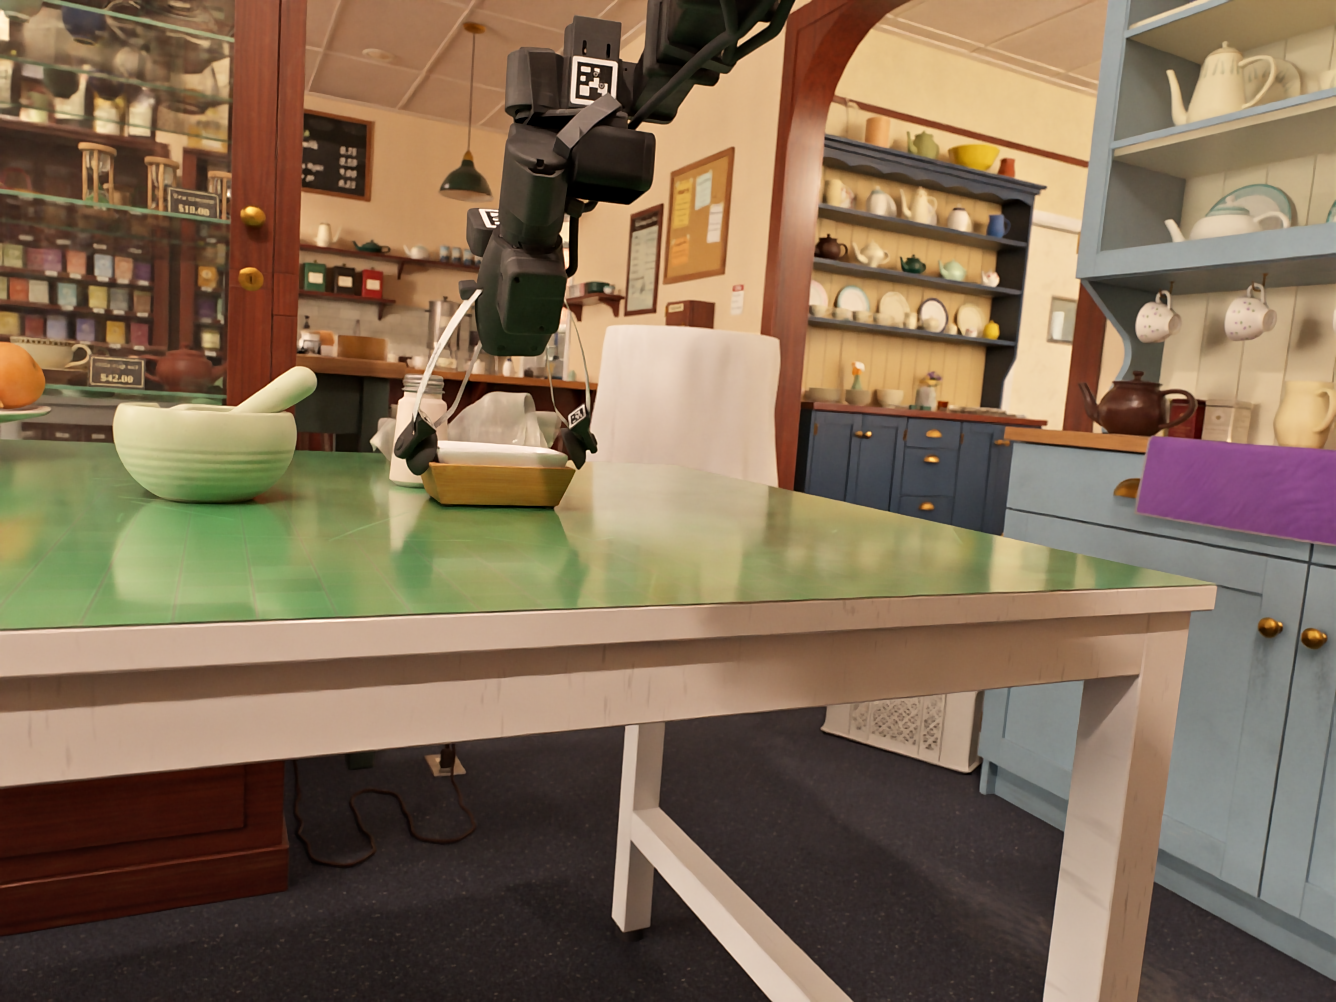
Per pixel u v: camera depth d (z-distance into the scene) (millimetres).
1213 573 1649
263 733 399
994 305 5268
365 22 5169
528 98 614
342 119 6686
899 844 1872
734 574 562
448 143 7050
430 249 7094
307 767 2028
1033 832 1973
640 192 625
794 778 2165
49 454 940
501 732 447
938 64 4947
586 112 597
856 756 2333
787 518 864
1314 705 1494
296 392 718
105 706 371
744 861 1755
